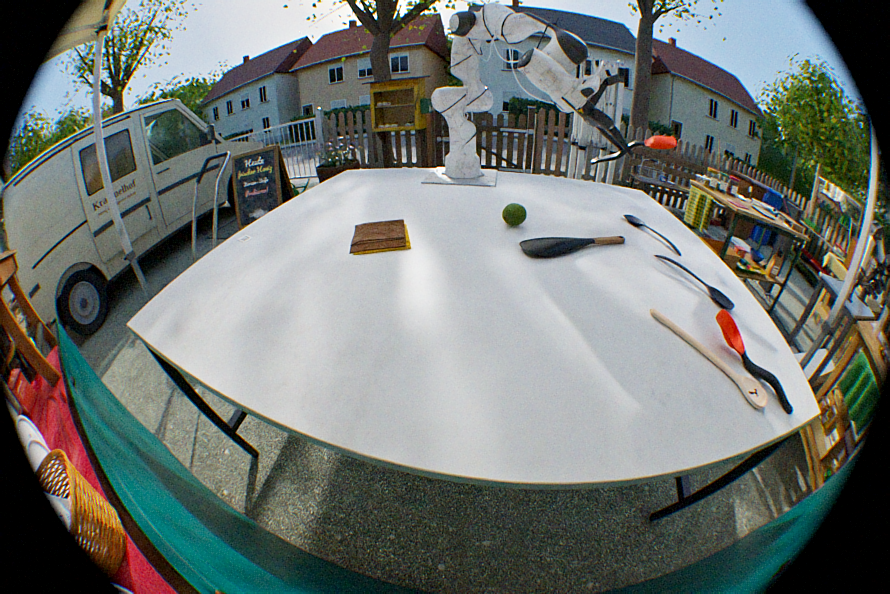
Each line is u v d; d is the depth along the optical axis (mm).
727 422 215
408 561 543
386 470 826
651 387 299
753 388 233
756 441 166
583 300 467
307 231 744
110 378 852
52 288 599
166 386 964
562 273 541
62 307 725
